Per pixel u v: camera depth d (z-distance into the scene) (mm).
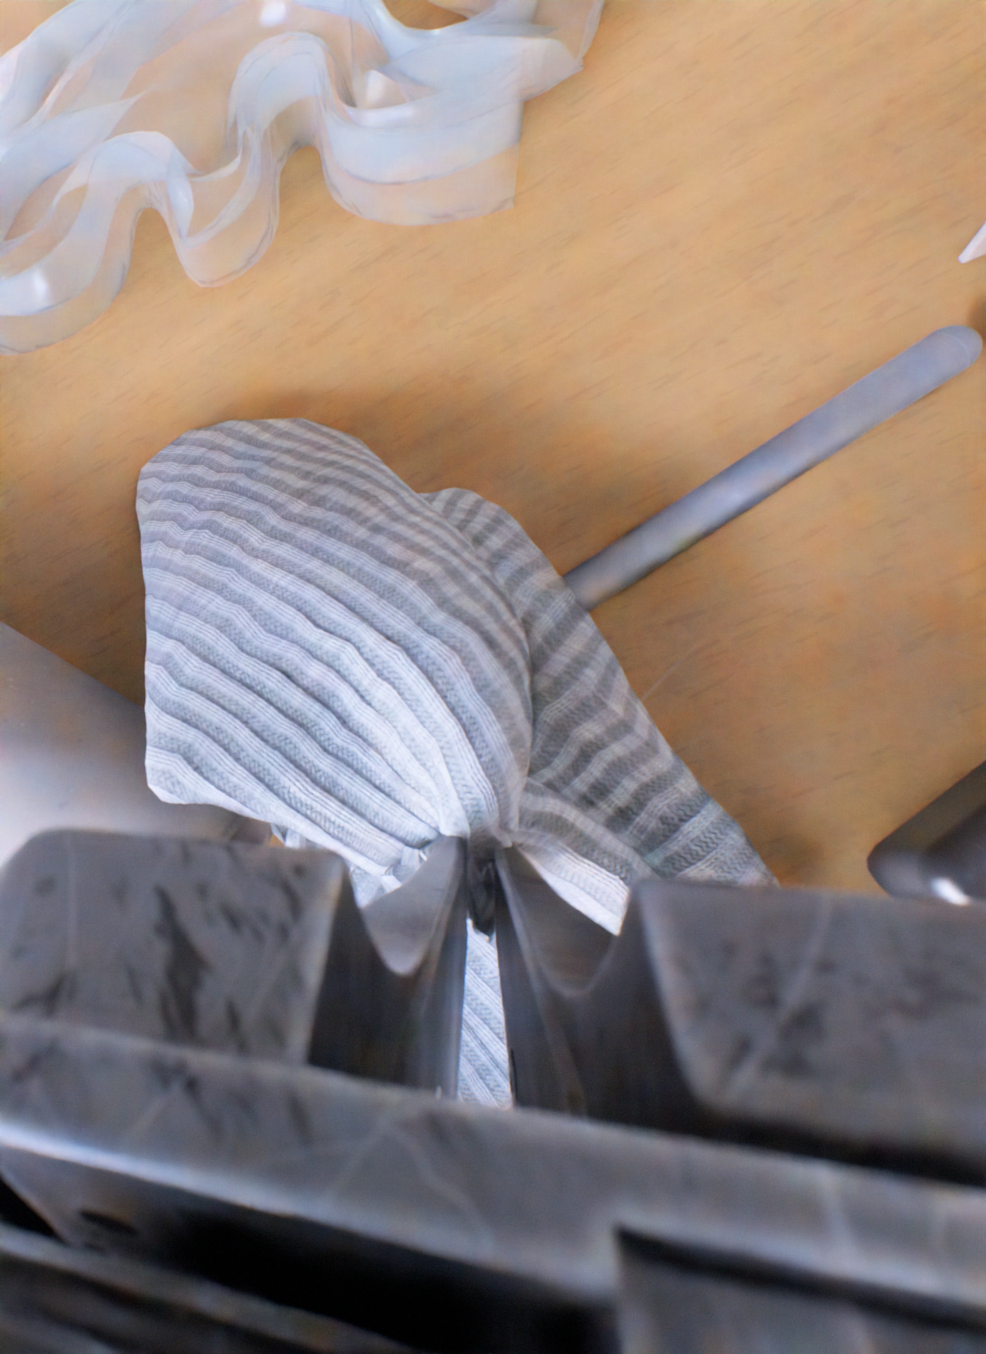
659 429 174
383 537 155
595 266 186
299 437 189
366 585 148
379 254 207
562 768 153
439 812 138
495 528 168
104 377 231
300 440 188
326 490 167
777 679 157
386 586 147
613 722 150
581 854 141
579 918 94
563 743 153
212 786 143
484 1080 157
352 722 144
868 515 157
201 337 222
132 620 212
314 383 206
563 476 180
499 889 117
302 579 152
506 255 195
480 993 161
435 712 135
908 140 168
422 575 148
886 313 163
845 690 153
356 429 200
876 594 154
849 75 175
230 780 143
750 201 177
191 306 225
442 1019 91
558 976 74
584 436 180
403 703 139
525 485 182
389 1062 60
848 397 156
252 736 144
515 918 96
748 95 182
